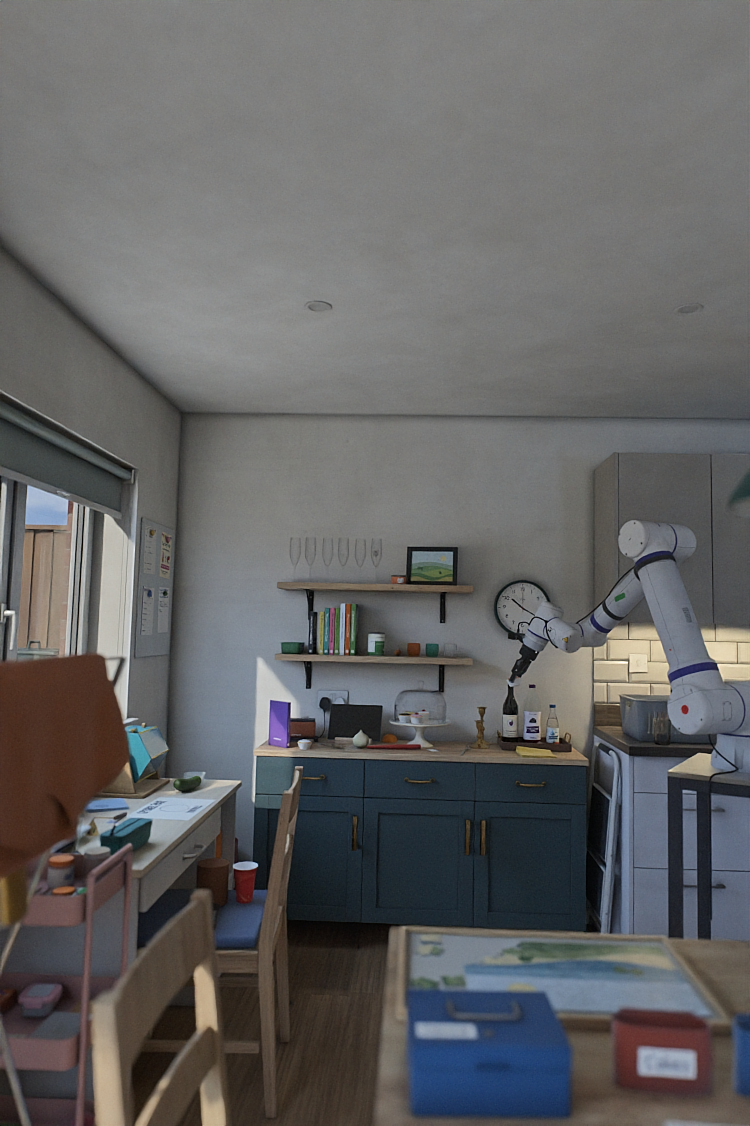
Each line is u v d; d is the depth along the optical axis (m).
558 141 1.643
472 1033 0.987
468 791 3.234
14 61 1.440
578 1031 1.165
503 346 2.849
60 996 1.865
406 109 1.553
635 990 1.283
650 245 2.077
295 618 3.747
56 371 2.512
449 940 1.479
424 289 2.383
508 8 1.291
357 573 3.754
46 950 1.974
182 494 3.823
